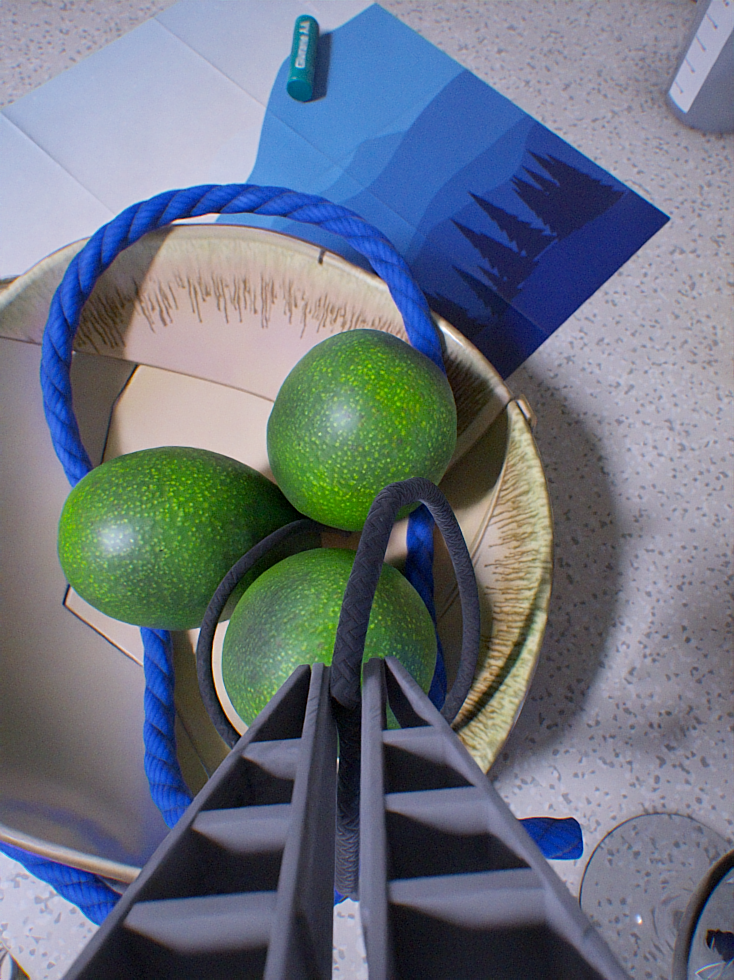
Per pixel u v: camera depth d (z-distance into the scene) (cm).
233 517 21.6
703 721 27.8
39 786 21.4
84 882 23.4
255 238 26.4
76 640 26.1
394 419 19.7
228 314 28.4
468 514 26.8
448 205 35.7
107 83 37.1
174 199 25.5
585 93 38.9
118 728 24.5
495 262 34.7
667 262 35.3
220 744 24.7
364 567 10.8
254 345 29.0
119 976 6.6
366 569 10.8
